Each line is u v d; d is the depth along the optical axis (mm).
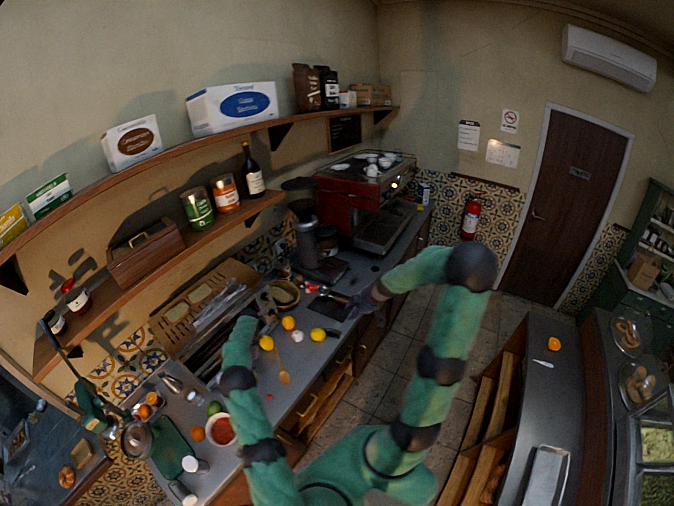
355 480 440
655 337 869
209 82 703
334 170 1443
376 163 1541
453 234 2332
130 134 446
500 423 899
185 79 614
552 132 1262
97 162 464
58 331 351
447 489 891
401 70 1665
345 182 1271
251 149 1024
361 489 418
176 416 709
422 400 380
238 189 1042
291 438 925
